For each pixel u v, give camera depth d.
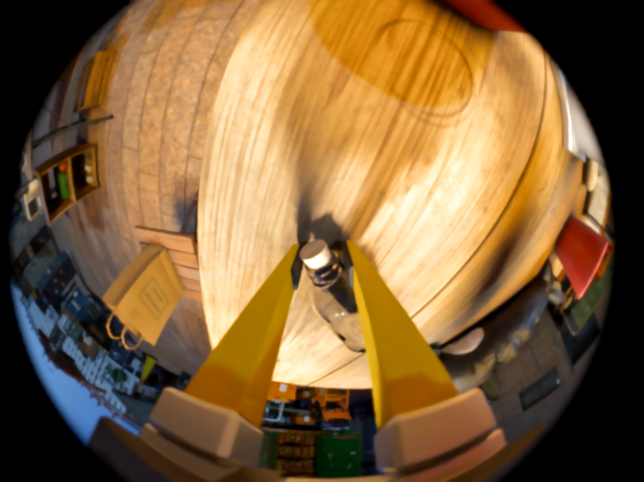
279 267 0.082
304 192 0.097
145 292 0.407
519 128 0.052
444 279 0.133
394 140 0.078
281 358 0.237
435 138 0.074
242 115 0.073
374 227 0.108
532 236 0.100
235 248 0.121
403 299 0.148
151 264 0.439
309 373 0.280
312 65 0.058
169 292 0.532
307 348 0.209
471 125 0.064
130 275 0.390
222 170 0.090
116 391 2.269
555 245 0.102
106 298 0.290
